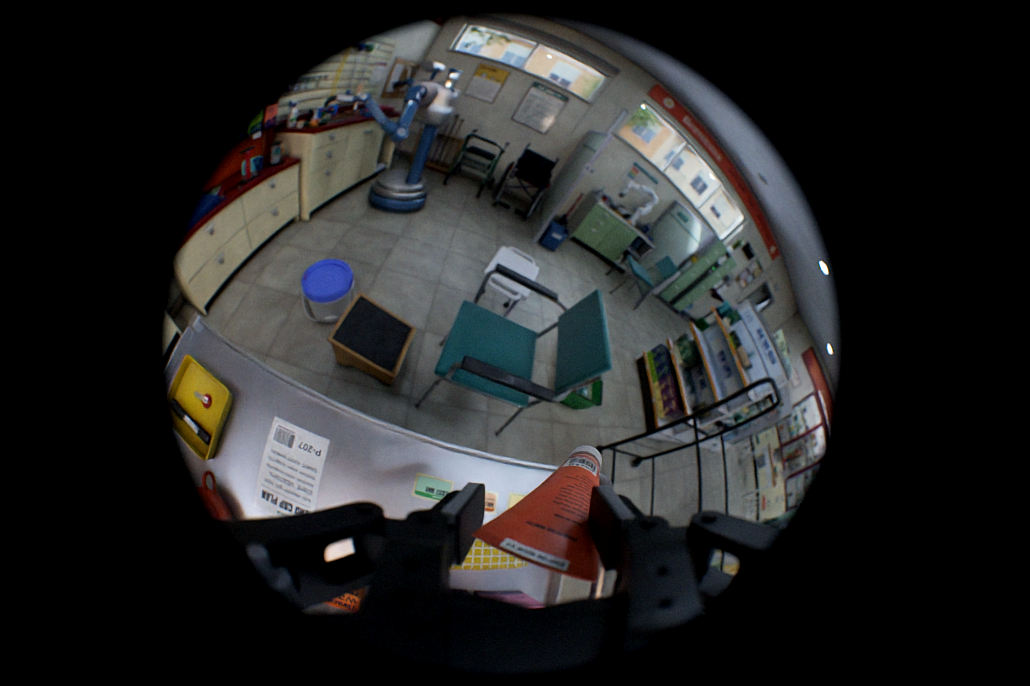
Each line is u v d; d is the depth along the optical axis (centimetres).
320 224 151.2
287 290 114.5
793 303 306.7
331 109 103.3
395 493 27.8
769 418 161.0
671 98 141.8
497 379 71.9
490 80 181.9
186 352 16.5
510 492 34.8
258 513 15.4
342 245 151.6
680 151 211.0
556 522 8.2
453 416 128.4
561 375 87.4
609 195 301.9
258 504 16.1
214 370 20.1
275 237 124.4
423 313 154.3
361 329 105.1
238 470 16.7
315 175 118.8
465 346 99.7
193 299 59.9
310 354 106.7
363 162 170.8
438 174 281.5
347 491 24.8
